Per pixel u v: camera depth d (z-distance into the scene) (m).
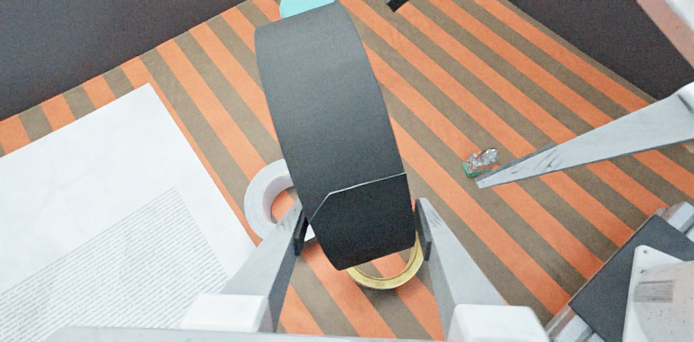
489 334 0.074
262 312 0.081
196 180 0.482
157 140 0.511
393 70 0.560
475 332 0.075
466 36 0.590
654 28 0.475
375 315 0.402
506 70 0.556
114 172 0.490
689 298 0.301
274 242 0.112
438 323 0.397
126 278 0.426
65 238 0.449
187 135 0.515
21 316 0.411
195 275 0.425
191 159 0.496
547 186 0.467
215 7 0.610
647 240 0.388
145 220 0.458
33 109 0.540
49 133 0.521
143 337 0.065
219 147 0.504
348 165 0.109
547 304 0.403
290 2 0.345
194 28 0.612
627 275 0.372
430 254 0.118
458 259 0.103
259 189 0.420
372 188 0.111
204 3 0.591
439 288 0.103
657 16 0.110
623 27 0.502
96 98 0.548
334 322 0.400
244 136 0.512
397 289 0.414
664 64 0.491
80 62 0.535
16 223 0.460
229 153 0.500
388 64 0.566
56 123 0.528
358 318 0.401
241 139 0.509
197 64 0.575
